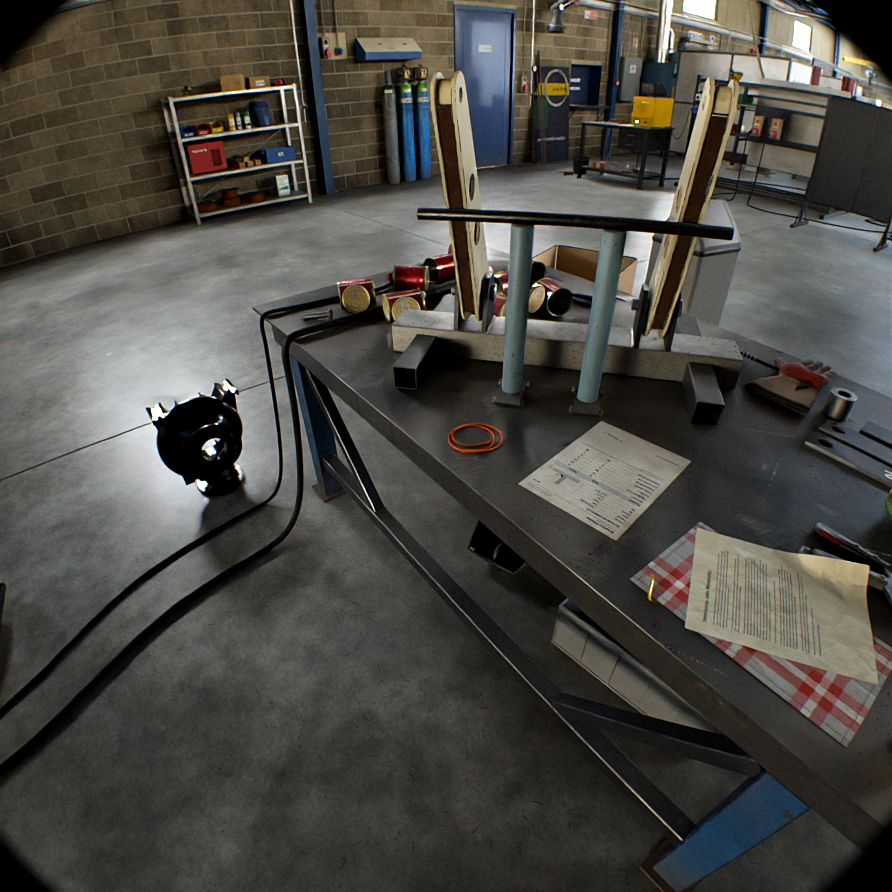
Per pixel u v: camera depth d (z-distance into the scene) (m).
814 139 6.004
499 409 1.182
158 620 1.597
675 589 0.766
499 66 8.057
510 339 1.138
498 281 1.738
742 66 8.148
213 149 5.943
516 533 0.974
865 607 0.714
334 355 1.427
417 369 1.240
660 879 1.014
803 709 0.601
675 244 0.975
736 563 0.798
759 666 0.655
